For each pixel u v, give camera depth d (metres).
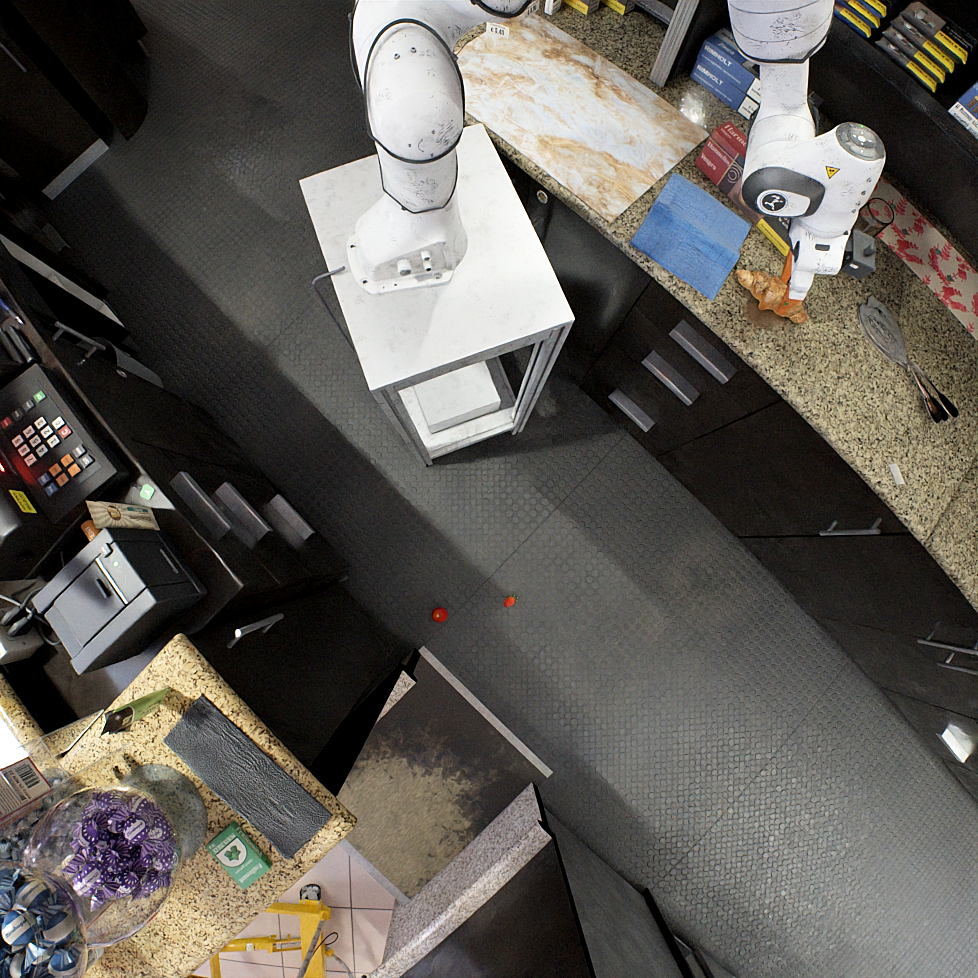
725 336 0.811
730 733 1.490
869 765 1.470
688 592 1.550
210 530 0.817
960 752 1.191
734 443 1.085
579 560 1.563
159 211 1.732
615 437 1.616
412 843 1.445
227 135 1.779
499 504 1.586
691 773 1.474
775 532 1.243
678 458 1.373
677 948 1.149
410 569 1.558
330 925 1.529
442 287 0.774
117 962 0.537
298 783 0.576
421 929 1.221
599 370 1.334
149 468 0.747
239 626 0.775
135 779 0.574
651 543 1.570
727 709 1.500
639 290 0.931
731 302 0.811
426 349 0.760
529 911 1.016
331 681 0.883
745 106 0.846
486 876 1.189
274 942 1.424
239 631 0.685
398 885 1.426
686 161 0.850
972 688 0.964
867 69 0.730
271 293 1.682
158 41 1.868
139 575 0.578
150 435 0.931
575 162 0.843
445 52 0.415
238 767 0.575
